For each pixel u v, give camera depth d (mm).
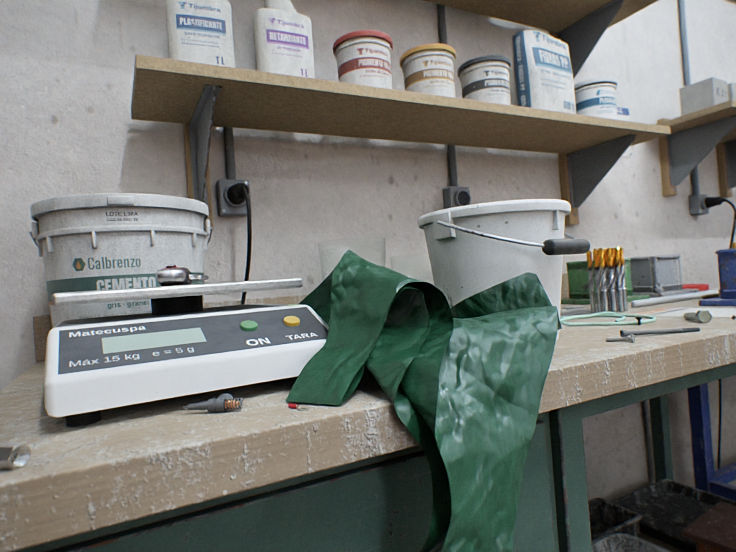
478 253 605
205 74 783
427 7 1321
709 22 1962
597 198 1606
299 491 418
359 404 397
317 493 425
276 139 1110
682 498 1509
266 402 427
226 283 525
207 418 388
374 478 451
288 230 1114
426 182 1295
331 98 914
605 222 1619
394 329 479
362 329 465
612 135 1324
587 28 1433
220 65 878
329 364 437
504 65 1155
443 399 410
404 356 416
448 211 613
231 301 1010
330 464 368
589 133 1287
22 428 398
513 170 1440
